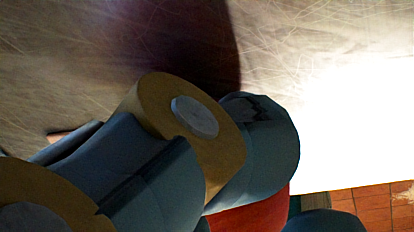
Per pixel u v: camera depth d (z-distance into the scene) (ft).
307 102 0.797
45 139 0.884
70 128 0.857
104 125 0.195
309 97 0.787
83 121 0.840
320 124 0.844
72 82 0.760
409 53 0.705
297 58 0.717
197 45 0.697
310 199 3.876
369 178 0.992
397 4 0.633
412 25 0.661
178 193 0.175
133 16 0.655
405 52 0.704
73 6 0.640
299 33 0.678
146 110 0.193
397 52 0.704
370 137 0.876
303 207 3.457
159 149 0.183
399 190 8.281
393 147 0.902
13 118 0.835
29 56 0.714
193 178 0.185
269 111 0.257
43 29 0.672
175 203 0.172
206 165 0.193
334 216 0.295
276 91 0.776
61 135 0.862
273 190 0.254
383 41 0.687
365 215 9.025
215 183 0.200
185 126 0.200
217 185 0.203
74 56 0.715
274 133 0.244
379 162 0.943
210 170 0.194
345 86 0.765
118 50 0.705
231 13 0.650
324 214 0.297
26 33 0.677
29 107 0.810
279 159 0.245
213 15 0.653
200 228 0.283
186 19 0.659
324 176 0.984
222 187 0.219
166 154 0.178
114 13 0.650
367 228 9.499
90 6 0.640
